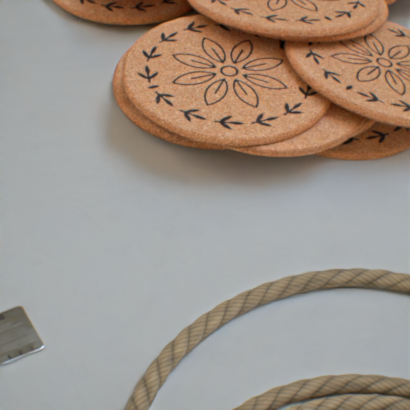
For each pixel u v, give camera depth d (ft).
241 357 1.212
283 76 1.415
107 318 1.244
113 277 1.288
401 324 1.254
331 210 1.382
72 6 1.628
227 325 1.244
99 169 1.418
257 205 1.383
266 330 1.241
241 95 1.376
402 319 1.260
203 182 1.409
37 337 1.213
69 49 1.599
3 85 1.534
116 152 1.442
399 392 1.158
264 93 1.384
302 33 1.396
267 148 1.330
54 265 1.297
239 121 1.338
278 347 1.224
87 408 1.153
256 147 1.329
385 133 1.471
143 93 1.361
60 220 1.350
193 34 1.467
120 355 1.207
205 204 1.381
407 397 1.162
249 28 1.404
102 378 1.183
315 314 1.261
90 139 1.458
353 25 1.425
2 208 1.361
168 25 1.477
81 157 1.433
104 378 1.183
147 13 1.620
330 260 1.322
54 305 1.254
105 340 1.221
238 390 1.180
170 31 1.467
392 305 1.274
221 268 1.306
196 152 1.448
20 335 1.214
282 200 1.391
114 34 1.630
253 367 1.203
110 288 1.276
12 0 1.689
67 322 1.237
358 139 1.461
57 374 1.184
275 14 1.434
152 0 1.646
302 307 1.268
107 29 1.638
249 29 1.404
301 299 1.276
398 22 1.689
